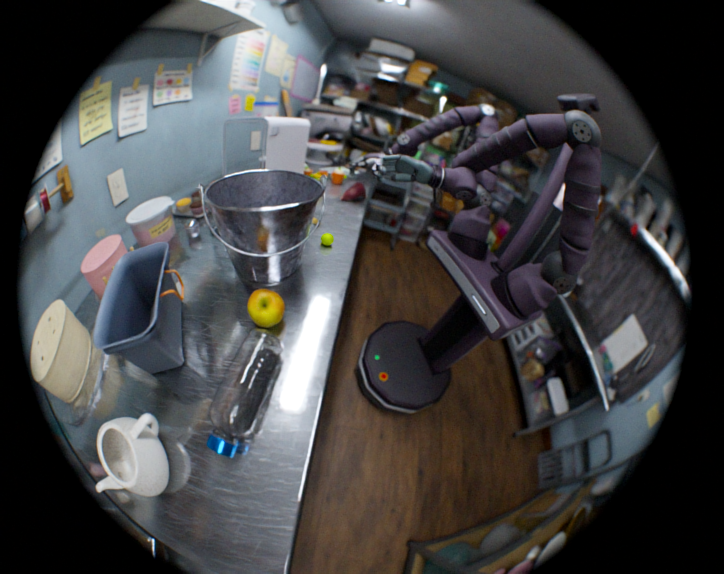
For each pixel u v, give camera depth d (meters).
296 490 0.171
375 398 1.038
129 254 0.210
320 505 0.601
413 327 1.297
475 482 0.731
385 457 0.869
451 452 0.911
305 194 0.442
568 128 0.138
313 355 0.337
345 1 0.378
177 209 0.552
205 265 0.416
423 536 0.461
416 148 0.661
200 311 0.330
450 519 0.538
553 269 0.322
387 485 0.739
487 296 0.473
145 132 0.285
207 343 0.292
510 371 1.460
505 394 1.272
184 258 0.412
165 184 0.505
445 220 2.380
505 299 0.446
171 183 0.536
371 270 2.036
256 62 0.553
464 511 0.570
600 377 0.455
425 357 1.137
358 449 0.886
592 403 0.451
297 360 0.323
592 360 0.559
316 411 0.268
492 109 0.405
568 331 0.981
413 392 0.965
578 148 0.143
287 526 0.122
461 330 0.885
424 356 1.146
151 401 0.178
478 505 0.587
